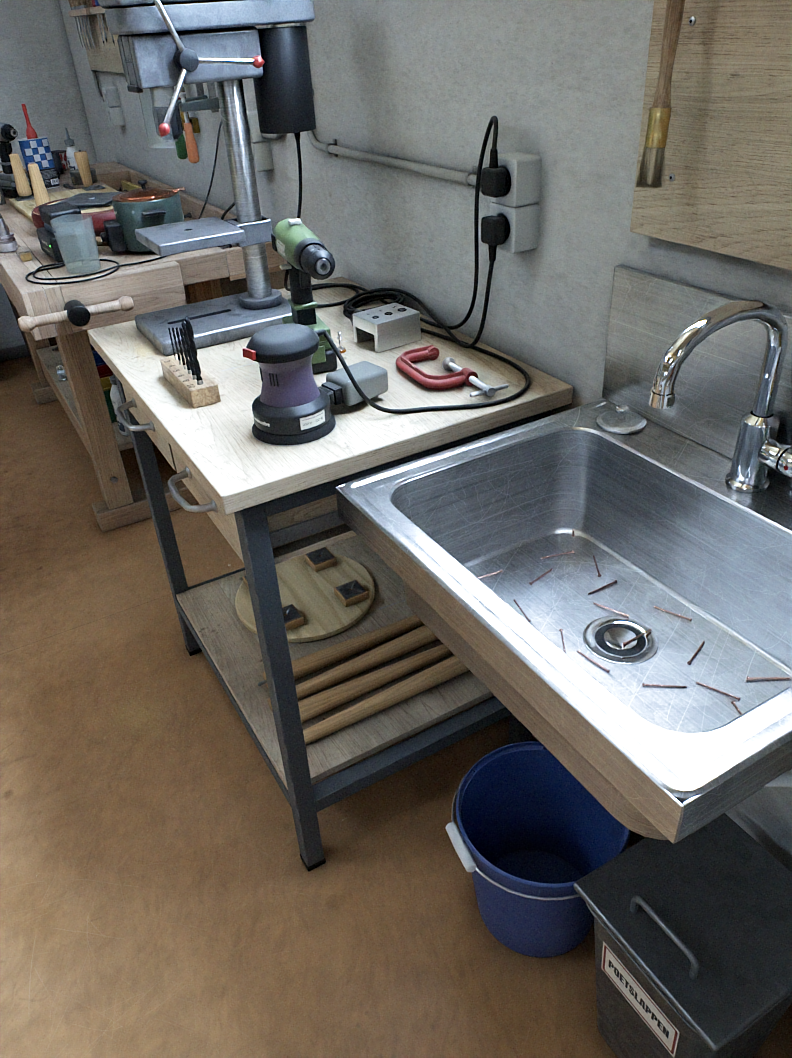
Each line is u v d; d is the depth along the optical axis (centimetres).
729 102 84.1
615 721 66.0
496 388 121.0
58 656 206.0
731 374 97.1
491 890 126.7
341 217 176.3
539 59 109.8
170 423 120.1
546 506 116.8
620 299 109.2
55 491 280.1
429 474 103.5
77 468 293.9
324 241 187.7
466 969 133.4
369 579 189.8
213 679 195.6
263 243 152.0
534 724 84.9
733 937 100.1
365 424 116.1
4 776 173.6
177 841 157.4
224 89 136.5
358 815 160.2
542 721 82.8
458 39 123.2
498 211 120.8
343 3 148.2
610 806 76.8
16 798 168.4
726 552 96.0
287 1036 126.2
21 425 328.9
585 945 135.7
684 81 88.0
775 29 77.5
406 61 136.8
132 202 189.3
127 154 321.9
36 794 169.0
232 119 138.9
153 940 140.6
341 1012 128.8
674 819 60.3
